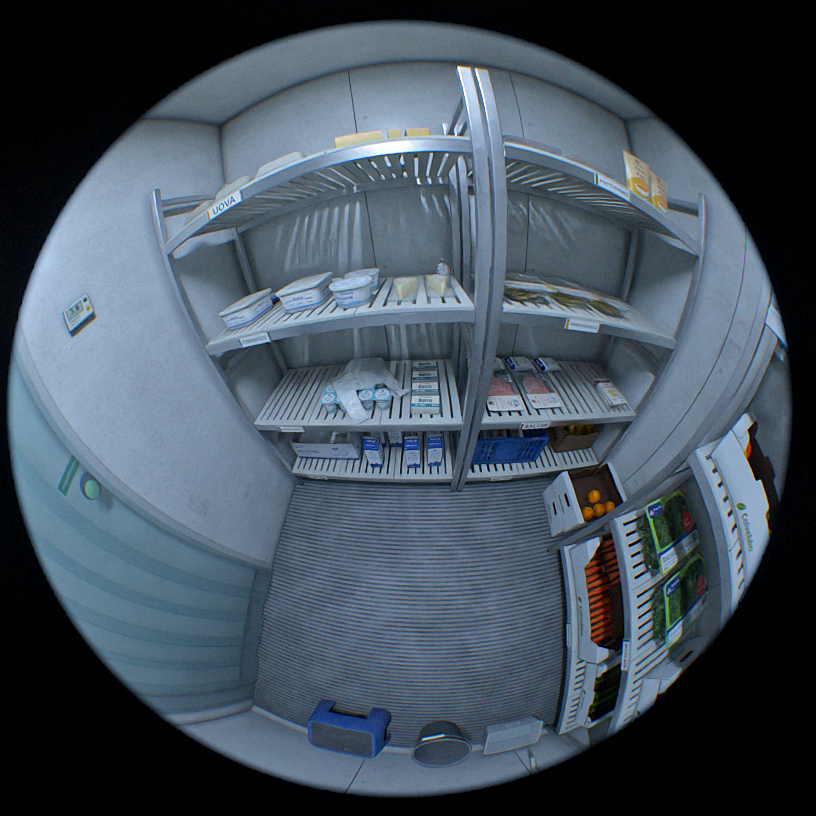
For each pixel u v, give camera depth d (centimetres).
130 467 33.1
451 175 50.7
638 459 71.6
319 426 89.6
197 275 55.5
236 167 41.8
